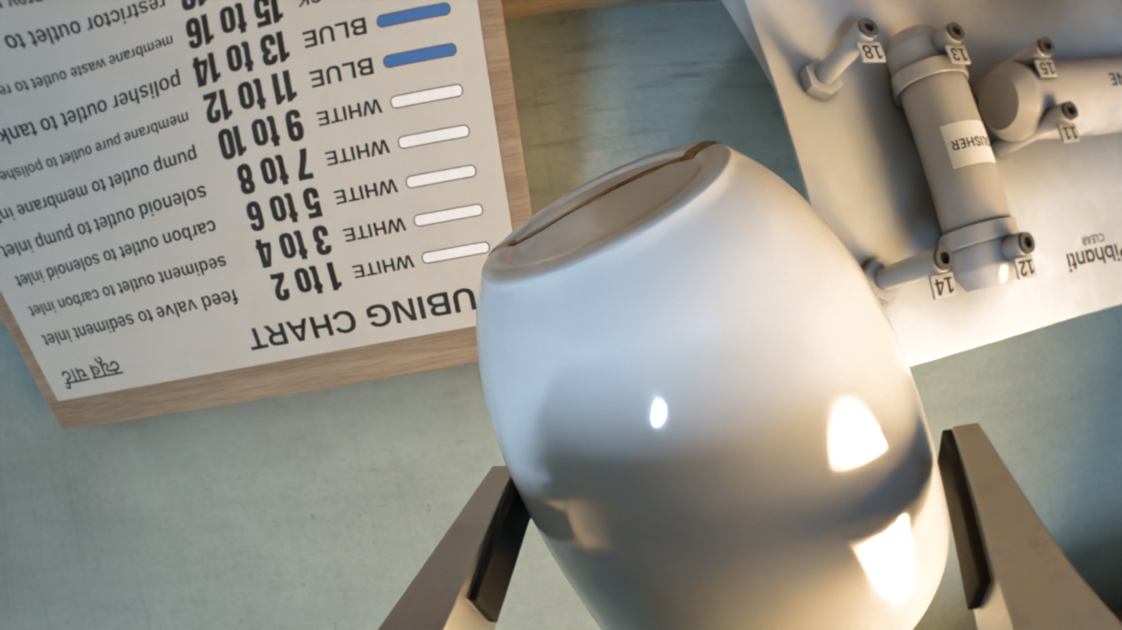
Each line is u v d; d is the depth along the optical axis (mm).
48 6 284
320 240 384
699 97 524
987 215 316
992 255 315
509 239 110
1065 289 377
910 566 90
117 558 441
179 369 405
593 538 89
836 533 81
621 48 526
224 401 422
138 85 316
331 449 469
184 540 449
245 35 319
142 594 438
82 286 363
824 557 81
